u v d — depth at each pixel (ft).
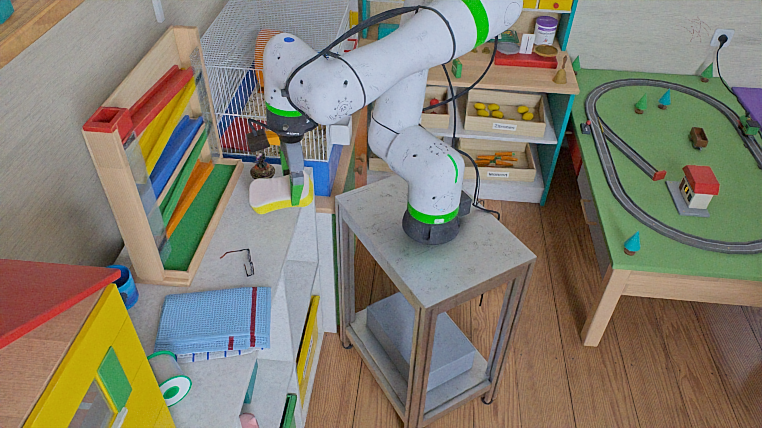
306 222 5.656
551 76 7.818
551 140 8.188
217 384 3.594
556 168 9.662
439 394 5.932
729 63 8.947
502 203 8.957
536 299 7.540
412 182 4.705
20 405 1.936
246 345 3.758
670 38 8.773
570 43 8.965
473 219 5.225
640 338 7.122
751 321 7.365
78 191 3.949
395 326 6.148
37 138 3.487
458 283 4.649
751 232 6.374
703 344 7.081
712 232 6.358
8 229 3.303
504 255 4.896
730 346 7.070
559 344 7.023
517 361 6.827
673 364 6.855
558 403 6.435
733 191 6.902
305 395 6.218
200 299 4.005
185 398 3.518
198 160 4.979
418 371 5.023
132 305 4.024
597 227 6.836
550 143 8.206
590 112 8.112
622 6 8.525
